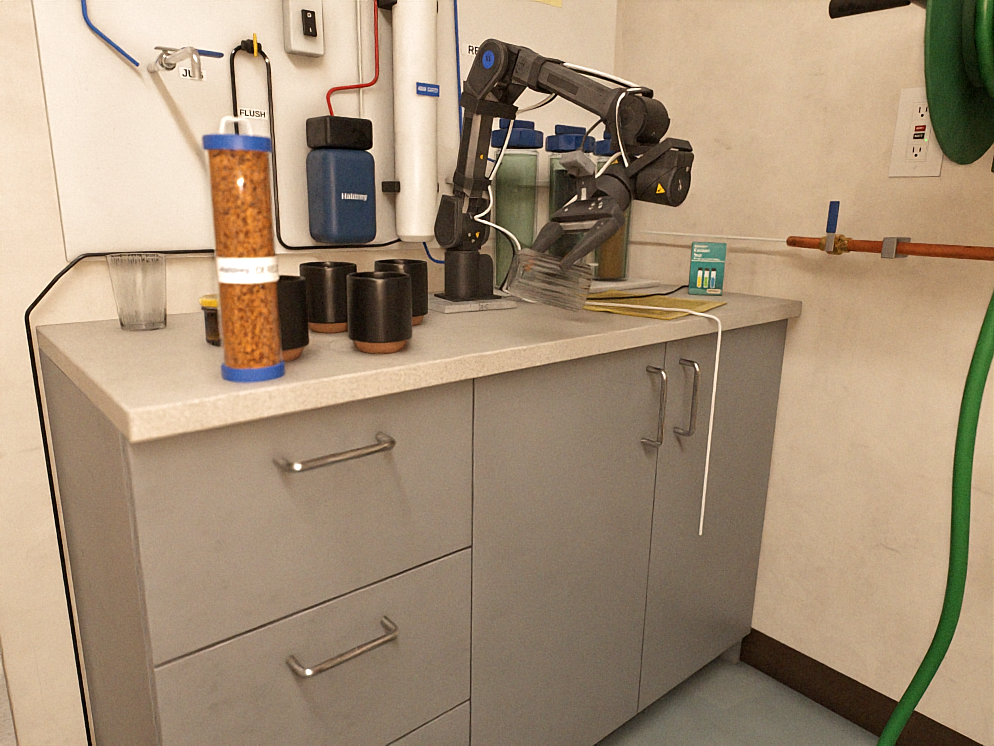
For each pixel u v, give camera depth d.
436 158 1.305
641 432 1.197
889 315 1.318
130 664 0.813
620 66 1.700
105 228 1.042
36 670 1.113
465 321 1.119
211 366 0.797
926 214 1.247
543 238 0.978
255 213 0.702
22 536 1.063
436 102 1.284
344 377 0.770
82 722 1.175
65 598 1.120
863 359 1.366
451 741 1.037
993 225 1.174
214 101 1.105
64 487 1.026
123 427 0.653
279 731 0.835
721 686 1.593
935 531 1.312
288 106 1.182
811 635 1.536
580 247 0.899
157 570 0.702
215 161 0.685
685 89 1.576
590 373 1.078
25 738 1.122
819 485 1.472
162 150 1.071
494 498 0.995
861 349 1.366
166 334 0.970
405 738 0.974
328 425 0.796
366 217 1.214
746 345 1.368
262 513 0.765
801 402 1.475
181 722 0.751
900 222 1.281
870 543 1.408
